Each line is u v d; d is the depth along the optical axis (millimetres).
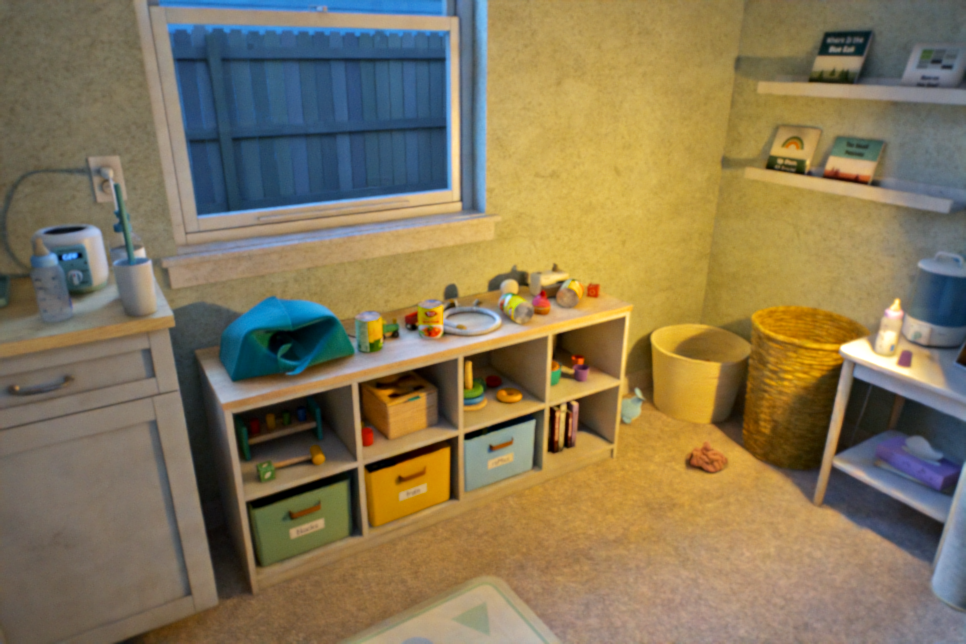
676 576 1957
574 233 2563
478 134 2262
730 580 1943
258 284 1984
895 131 2255
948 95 2008
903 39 2180
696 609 1841
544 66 2255
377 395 2021
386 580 1937
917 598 1882
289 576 1934
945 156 2141
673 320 3040
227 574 1957
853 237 2447
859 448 2259
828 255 2542
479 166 2296
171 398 1496
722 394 2709
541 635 1746
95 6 1567
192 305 1904
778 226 2700
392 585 1919
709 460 2446
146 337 1426
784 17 2510
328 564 1994
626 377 2984
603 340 2437
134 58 1641
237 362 1732
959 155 2107
